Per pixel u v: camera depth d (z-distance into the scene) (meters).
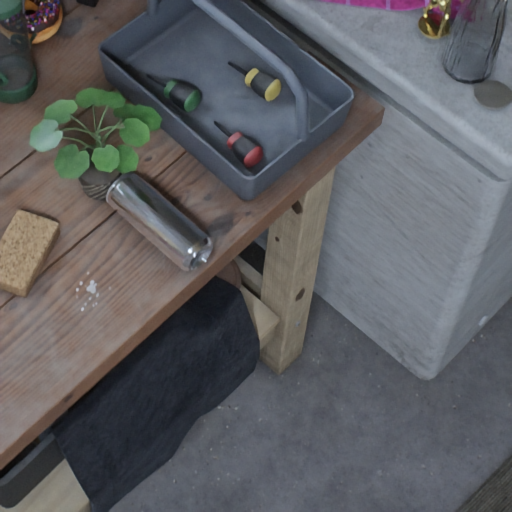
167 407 2.356
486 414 2.656
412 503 2.550
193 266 1.821
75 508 2.279
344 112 1.928
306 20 2.146
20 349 1.758
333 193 2.437
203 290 2.375
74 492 2.295
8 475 2.135
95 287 1.813
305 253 2.306
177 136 1.927
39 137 1.755
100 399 2.213
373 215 2.379
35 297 1.802
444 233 2.240
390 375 2.698
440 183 2.154
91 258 1.838
